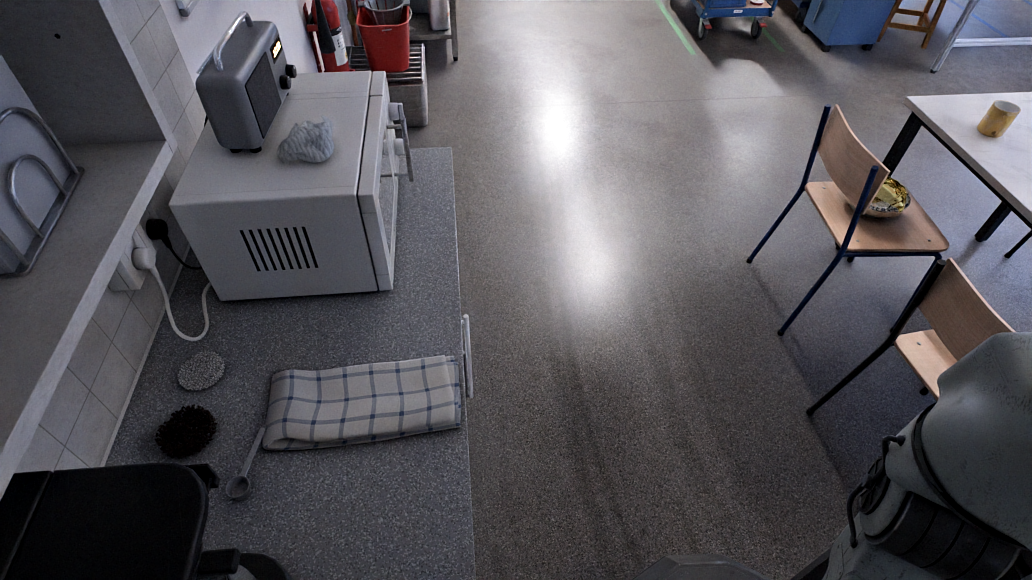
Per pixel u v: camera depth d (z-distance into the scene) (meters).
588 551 1.742
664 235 2.701
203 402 1.041
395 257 1.296
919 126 2.158
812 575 1.081
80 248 0.491
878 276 2.534
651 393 2.120
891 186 2.156
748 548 1.752
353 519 0.903
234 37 1.087
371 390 1.049
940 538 0.542
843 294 2.460
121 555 0.548
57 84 0.547
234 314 1.180
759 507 1.837
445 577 0.847
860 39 3.943
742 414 2.064
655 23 4.277
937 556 0.549
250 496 0.925
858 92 3.622
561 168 3.047
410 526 0.896
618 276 2.519
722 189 2.940
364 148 1.117
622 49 3.984
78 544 0.555
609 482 1.890
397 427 0.989
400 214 1.396
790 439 1.999
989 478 0.469
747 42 4.080
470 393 1.532
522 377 2.162
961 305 1.452
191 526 0.568
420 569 0.854
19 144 0.487
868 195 1.830
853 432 2.019
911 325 2.348
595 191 2.919
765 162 3.103
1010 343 0.514
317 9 2.457
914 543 0.554
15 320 0.437
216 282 1.144
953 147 1.945
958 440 0.493
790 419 2.052
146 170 0.566
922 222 2.088
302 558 0.863
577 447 1.972
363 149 1.116
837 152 1.959
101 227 0.509
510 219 2.768
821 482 1.895
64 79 0.544
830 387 2.144
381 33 2.985
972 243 2.685
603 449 1.968
